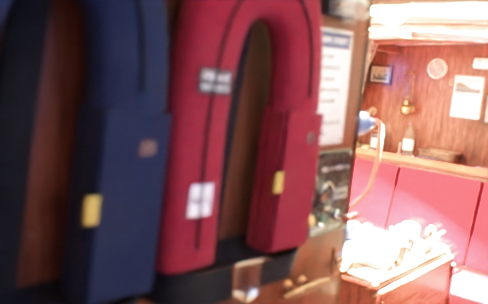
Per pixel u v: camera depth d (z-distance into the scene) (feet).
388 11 8.859
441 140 15.150
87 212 2.098
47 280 2.320
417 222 13.962
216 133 2.560
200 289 2.592
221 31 2.479
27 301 2.251
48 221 2.283
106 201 2.159
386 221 14.550
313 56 3.025
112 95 2.126
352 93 3.884
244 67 2.937
